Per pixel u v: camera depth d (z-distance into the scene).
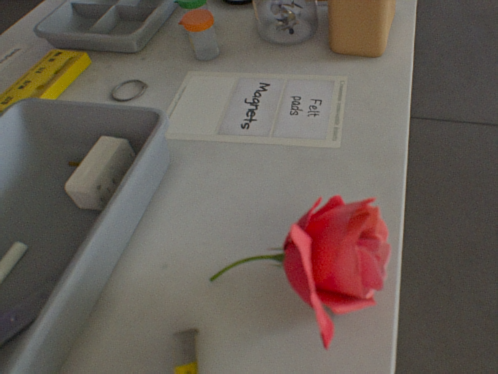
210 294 0.323
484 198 1.256
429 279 1.091
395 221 0.359
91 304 0.313
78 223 0.372
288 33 0.575
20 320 0.312
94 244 0.294
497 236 1.166
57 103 0.401
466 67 1.698
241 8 0.630
